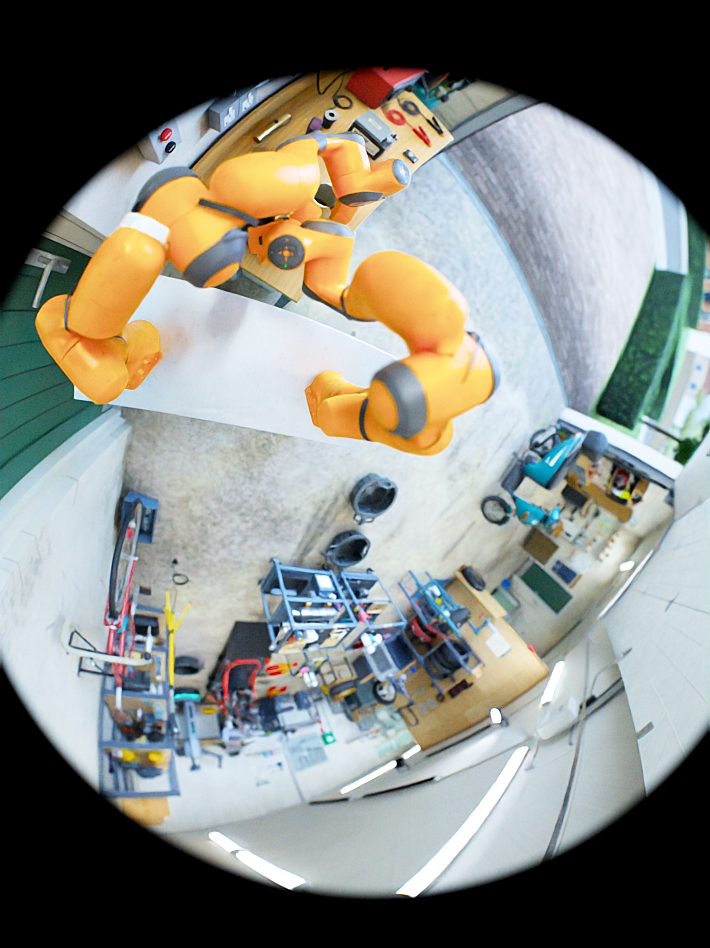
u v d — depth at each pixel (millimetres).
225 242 224
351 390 690
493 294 1829
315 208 367
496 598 6880
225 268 257
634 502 2952
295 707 4662
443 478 2827
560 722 975
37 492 429
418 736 3763
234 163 141
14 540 283
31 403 345
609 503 4247
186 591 1983
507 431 2969
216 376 683
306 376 827
